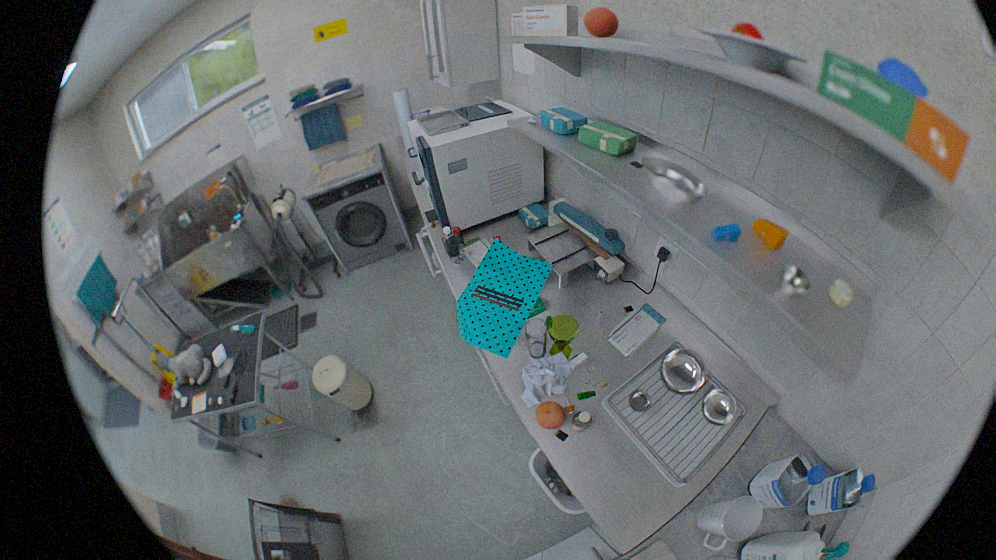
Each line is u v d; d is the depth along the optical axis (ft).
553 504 3.064
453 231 3.794
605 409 2.112
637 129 2.547
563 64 2.750
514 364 2.523
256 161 5.443
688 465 1.493
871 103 0.470
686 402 2.033
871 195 0.836
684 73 1.842
